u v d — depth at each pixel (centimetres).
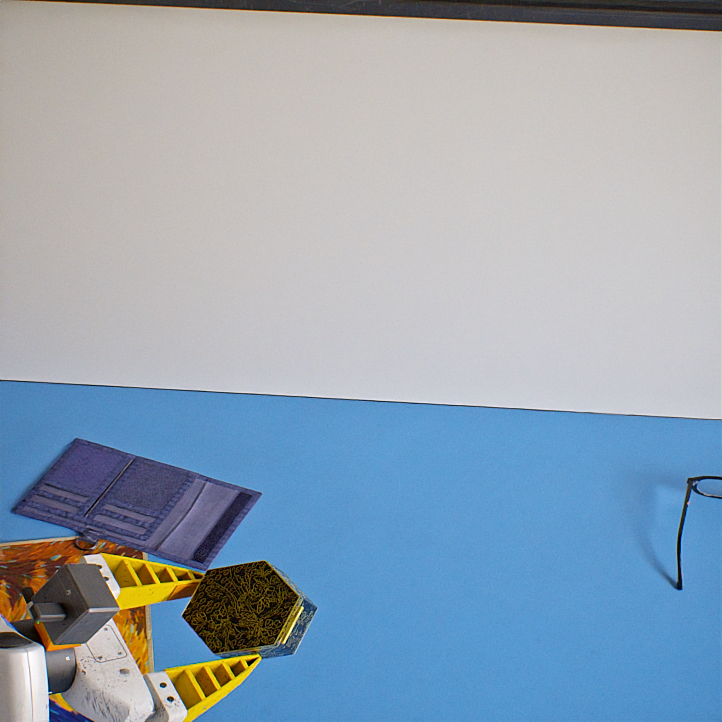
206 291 115.5
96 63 93.4
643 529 117.2
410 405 128.5
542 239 106.5
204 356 124.3
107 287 116.0
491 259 109.1
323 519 117.5
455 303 114.6
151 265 112.9
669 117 94.1
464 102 94.2
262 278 113.4
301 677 105.2
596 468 122.6
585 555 114.9
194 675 80.1
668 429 126.6
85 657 75.7
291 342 121.3
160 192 104.7
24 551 114.0
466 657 106.9
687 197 101.1
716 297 111.4
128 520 116.5
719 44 88.2
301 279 113.1
